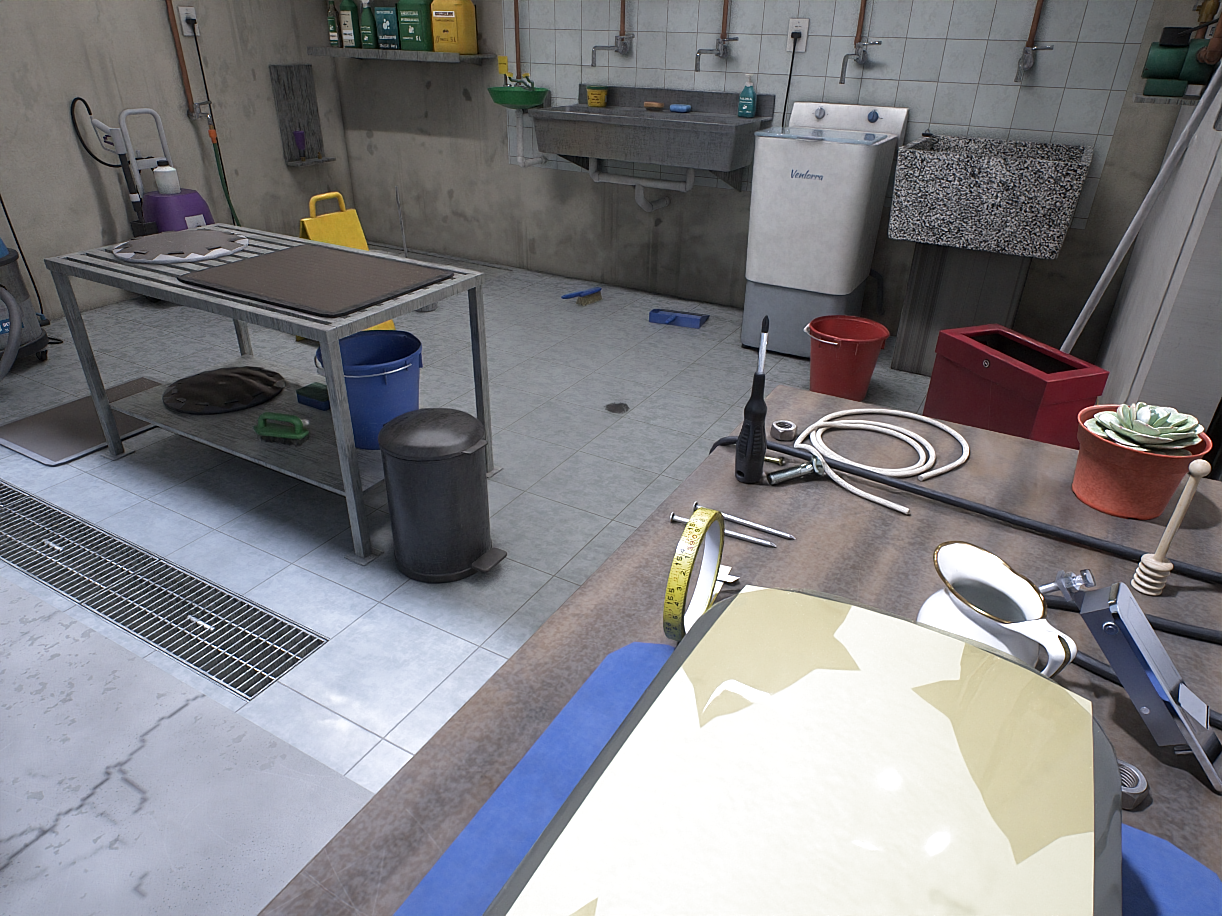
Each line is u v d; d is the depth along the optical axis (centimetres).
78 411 272.7
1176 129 270.5
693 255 392.2
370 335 226.2
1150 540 65.2
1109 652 43.9
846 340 277.7
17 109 325.6
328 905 36.9
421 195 461.7
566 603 56.6
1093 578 45.1
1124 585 44.3
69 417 268.5
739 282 386.1
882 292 346.7
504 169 426.0
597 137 345.1
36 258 345.5
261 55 412.8
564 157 367.3
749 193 365.5
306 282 200.0
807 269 312.2
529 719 47.1
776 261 317.0
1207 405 177.7
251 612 185.1
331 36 422.2
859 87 324.6
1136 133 286.4
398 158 458.7
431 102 431.4
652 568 60.5
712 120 346.5
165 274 209.9
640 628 54.4
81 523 214.6
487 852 38.6
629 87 371.6
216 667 168.3
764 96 343.4
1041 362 182.8
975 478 73.7
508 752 44.9
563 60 383.4
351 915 36.5
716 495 70.1
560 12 374.2
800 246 309.6
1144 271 244.0
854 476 73.6
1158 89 226.5
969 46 300.3
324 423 232.2
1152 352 182.6
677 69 358.2
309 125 447.4
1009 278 288.7
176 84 378.8
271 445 219.6
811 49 327.6
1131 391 197.9
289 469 208.0
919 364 317.8
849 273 307.7
